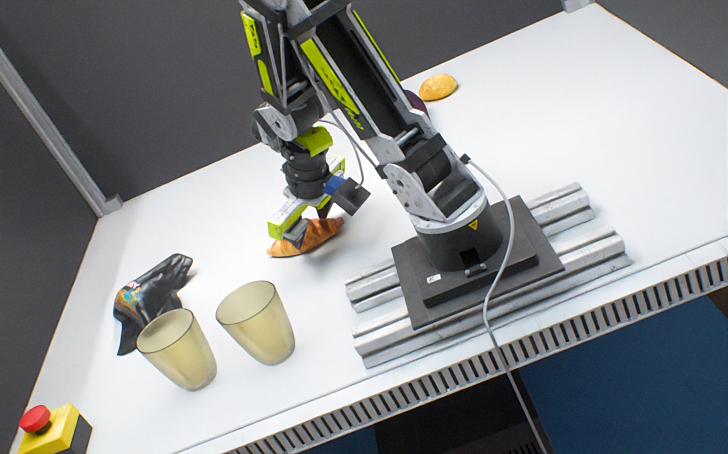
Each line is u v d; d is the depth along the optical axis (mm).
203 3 1559
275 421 951
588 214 1019
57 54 1575
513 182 1175
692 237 919
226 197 1551
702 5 1113
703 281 894
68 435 1021
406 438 1358
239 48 1612
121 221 1670
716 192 969
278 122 1061
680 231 936
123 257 1514
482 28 1649
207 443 967
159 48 1593
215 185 1624
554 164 1171
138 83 1625
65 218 1588
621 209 1017
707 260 883
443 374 920
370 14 1608
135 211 1684
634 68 1317
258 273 1255
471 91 1501
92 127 1661
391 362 951
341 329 1046
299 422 932
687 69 1244
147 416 1058
